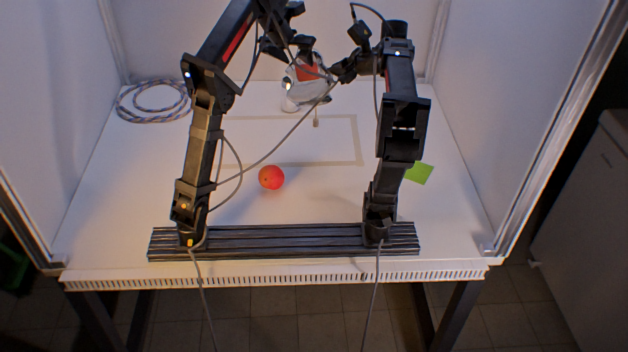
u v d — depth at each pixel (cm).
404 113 84.7
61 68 123.3
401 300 207.1
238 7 98.2
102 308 133.1
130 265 113.0
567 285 195.2
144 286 113.3
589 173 179.0
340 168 140.1
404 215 127.3
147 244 117.7
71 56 129.2
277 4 105.3
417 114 82.7
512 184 113.3
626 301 161.9
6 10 99.4
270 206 128.2
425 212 128.3
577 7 87.0
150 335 191.9
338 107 162.6
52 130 118.1
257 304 203.6
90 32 142.0
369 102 165.3
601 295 174.5
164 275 111.6
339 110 161.3
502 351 191.3
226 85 97.5
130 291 206.4
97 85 146.6
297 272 113.3
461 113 145.7
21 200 98.6
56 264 110.6
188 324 195.9
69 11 128.4
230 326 195.8
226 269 113.4
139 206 126.8
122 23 155.4
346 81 113.9
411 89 86.6
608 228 169.6
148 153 142.5
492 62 123.2
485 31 127.3
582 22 85.6
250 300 204.9
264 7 101.7
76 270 111.9
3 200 95.4
